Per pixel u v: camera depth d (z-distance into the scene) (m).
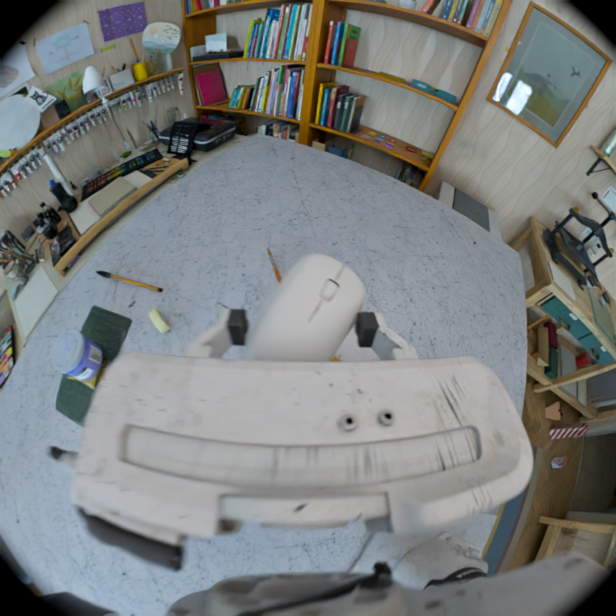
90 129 0.708
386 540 0.279
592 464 0.994
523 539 0.767
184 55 0.852
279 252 0.556
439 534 0.278
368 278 0.550
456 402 0.083
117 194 0.745
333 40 0.665
